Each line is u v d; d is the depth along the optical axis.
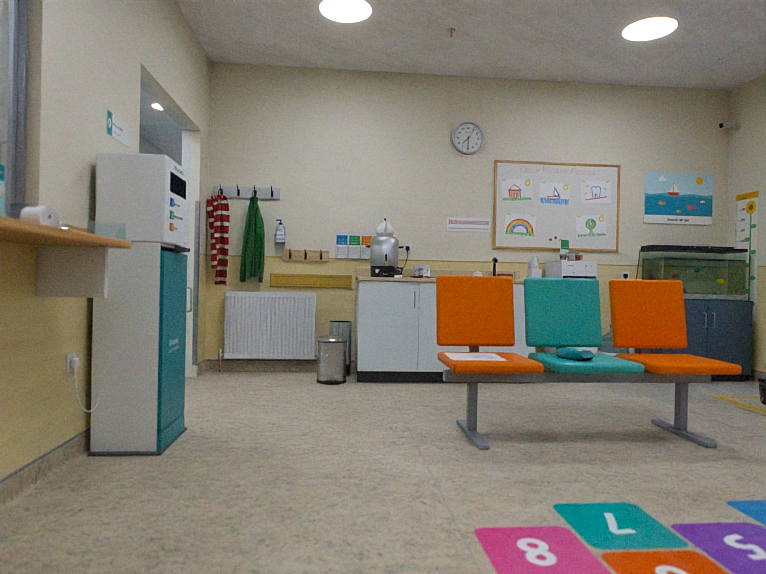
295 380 4.481
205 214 4.762
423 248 5.011
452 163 5.031
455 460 2.525
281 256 4.894
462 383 4.500
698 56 4.504
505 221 5.063
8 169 2.030
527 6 3.761
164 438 2.583
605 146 5.160
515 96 5.080
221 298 4.852
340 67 4.895
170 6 3.668
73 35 2.343
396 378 4.487
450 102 5.026
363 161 4.958
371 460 2.501
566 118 5.125
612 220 5.156
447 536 1.762
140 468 2.333
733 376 4.878
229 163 4.852
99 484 2.143
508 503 2.039
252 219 4.732
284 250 4.879
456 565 1.581
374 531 1.786
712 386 4.599
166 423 2.616
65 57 2.279
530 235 5.085
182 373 2.875
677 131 5.223
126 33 2.923
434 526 1.832
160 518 1.851
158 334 2.531
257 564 1.564
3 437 1.901
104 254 2.110
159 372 2.532
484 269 5.063
